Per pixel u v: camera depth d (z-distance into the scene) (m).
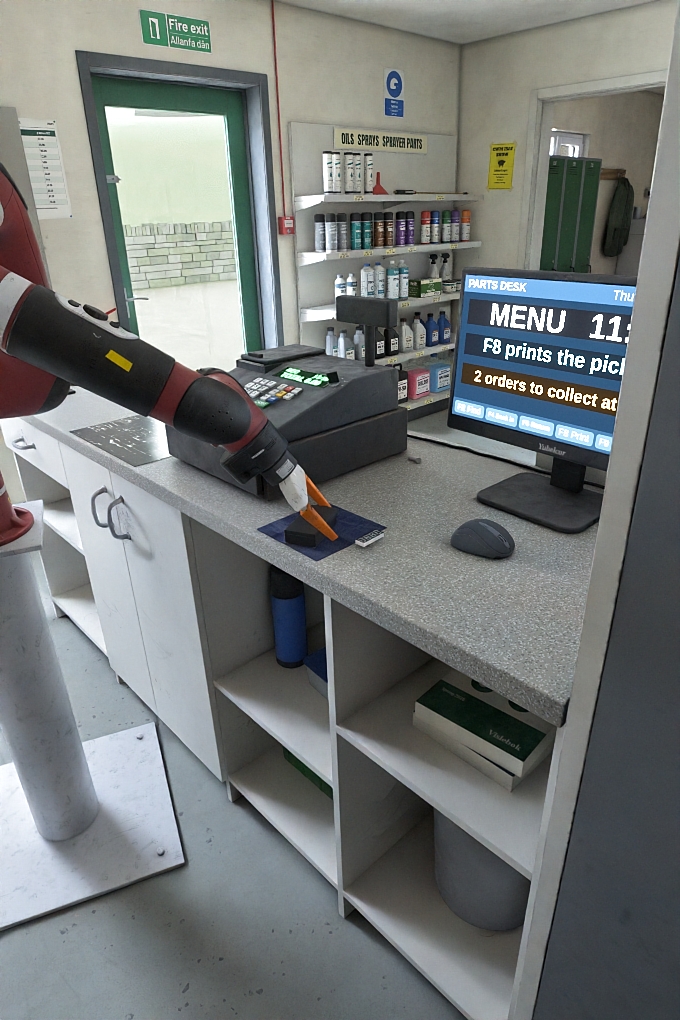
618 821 0.706
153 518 1.434
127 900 1.457
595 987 0.821
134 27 2.983
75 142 2.964
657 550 0.574
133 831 1.611
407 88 4.222
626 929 0.748
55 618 2.509
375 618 0.920
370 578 0.967
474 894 1.234
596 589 0.634
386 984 1.283
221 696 1.555
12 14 2.643
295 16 3.523
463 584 0.944
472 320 1.211
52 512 2.273
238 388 0.919
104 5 2.868
